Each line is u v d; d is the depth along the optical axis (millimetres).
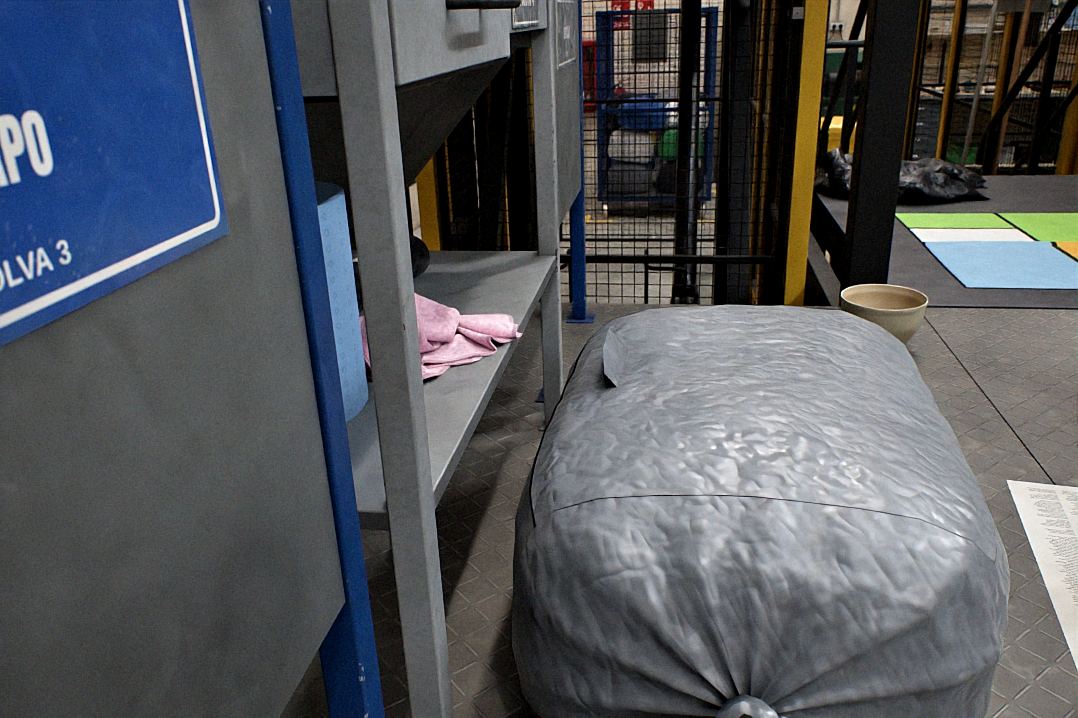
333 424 522
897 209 2883
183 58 360
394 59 563
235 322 411
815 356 941
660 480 721
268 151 440
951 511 689
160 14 344
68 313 298
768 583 656
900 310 1631
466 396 856
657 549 682
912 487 700
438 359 933
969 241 2440
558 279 1361
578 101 1752
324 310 505
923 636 647
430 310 969
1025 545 1098
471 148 3448
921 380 970
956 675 653
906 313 1636
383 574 1090
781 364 914
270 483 451
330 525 532
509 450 1388
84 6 300
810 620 649
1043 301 1967
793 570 658
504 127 3198
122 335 327
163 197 349
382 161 556
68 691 303
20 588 279
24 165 274
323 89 549
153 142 341
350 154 558
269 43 434
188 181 366
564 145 1557
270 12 430
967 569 652
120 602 330
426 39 624
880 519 671
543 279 1225
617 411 836
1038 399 1492
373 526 668
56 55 287
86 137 303
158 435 352
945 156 5711
